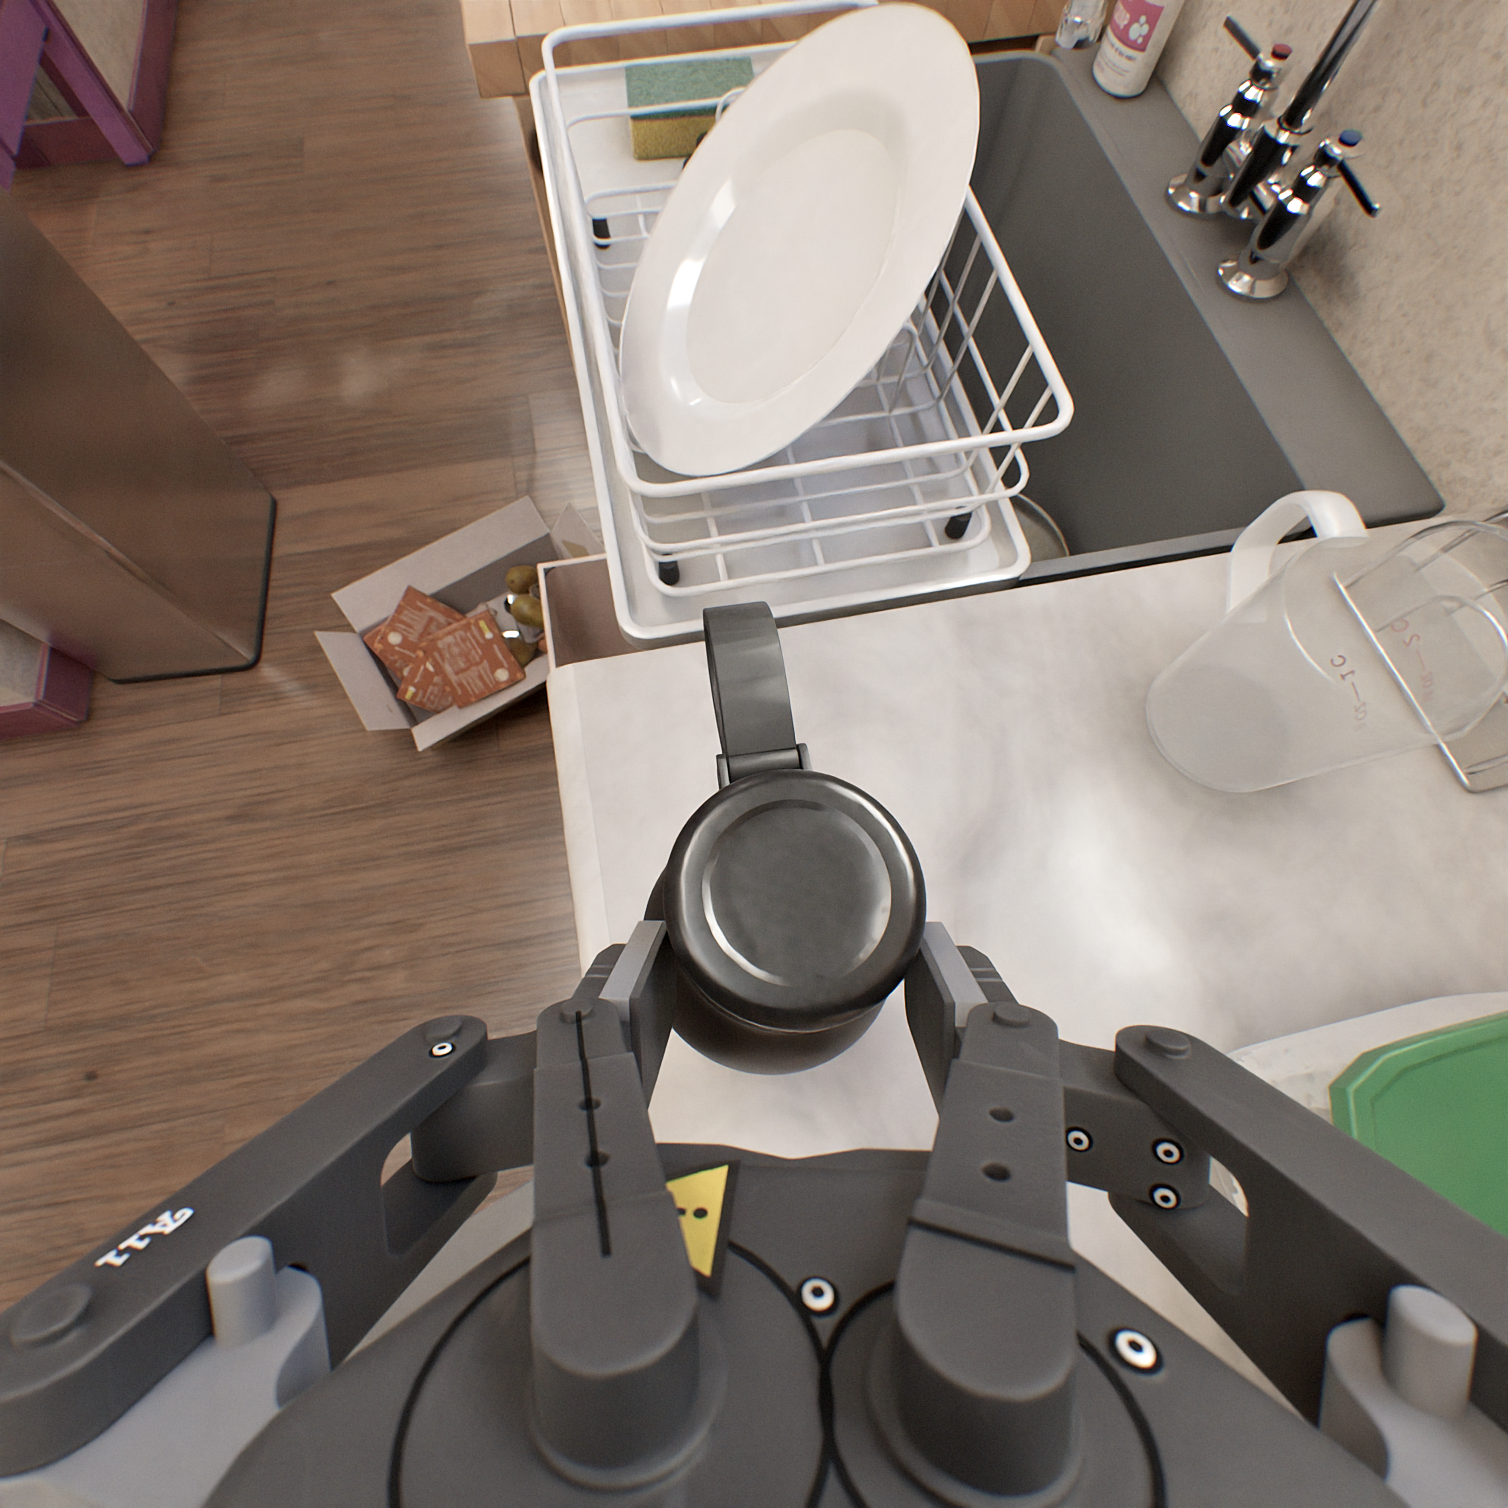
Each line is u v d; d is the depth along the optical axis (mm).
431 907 1283
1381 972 368
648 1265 56
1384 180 482
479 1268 67
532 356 1749
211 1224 71
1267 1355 76
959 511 469
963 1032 111
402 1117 89
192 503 1307
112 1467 56
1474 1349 57
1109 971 369
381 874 1304
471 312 1802
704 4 676
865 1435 51
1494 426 480
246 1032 1210
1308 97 505
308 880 1300
